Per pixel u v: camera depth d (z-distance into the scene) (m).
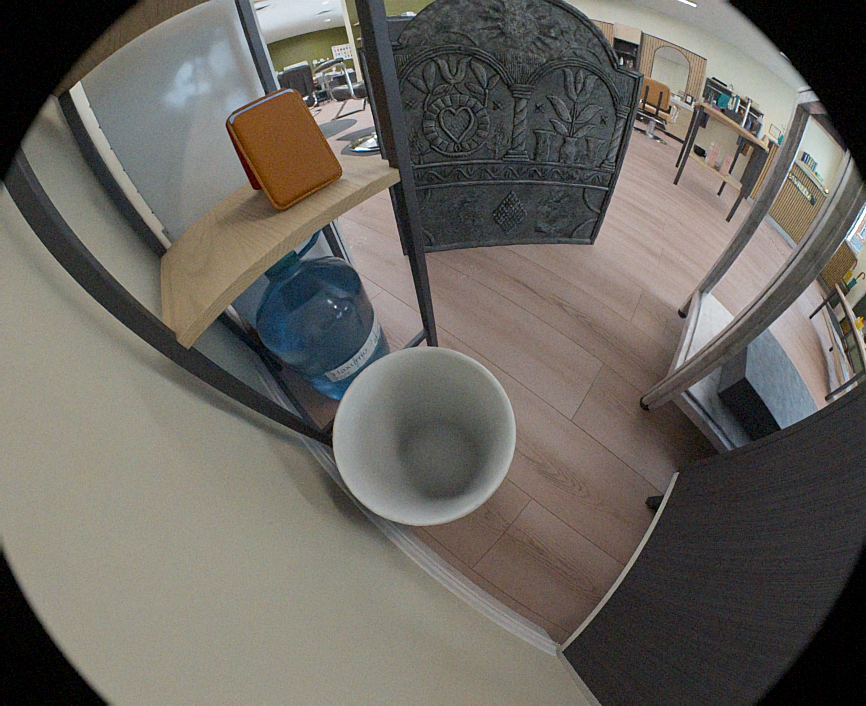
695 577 0.167
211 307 0.192
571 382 0.609
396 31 0.675
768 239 0.954
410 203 0.308
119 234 0.195
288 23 1.831
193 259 0.242
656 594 0.211
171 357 0.175
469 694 0.110
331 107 3.629
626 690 0.092
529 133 0.491
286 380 0.687
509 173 0.604
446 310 0.738
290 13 1.393
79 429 0.054
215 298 0.192
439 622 0.227
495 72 0.347
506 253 0.828
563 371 0.624
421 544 0.459
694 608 0.126
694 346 0.454
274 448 0.342
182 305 0.198
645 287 0.726
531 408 0.592
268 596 0.110
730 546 0.144
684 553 0.224
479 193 0.667
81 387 0.068
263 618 0.089
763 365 0.301
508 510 0.497
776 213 0.983
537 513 0.486
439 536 0.486
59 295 0.056
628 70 0.250
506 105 0.425
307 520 0.251
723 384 0.381
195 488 0.135
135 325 0.130
